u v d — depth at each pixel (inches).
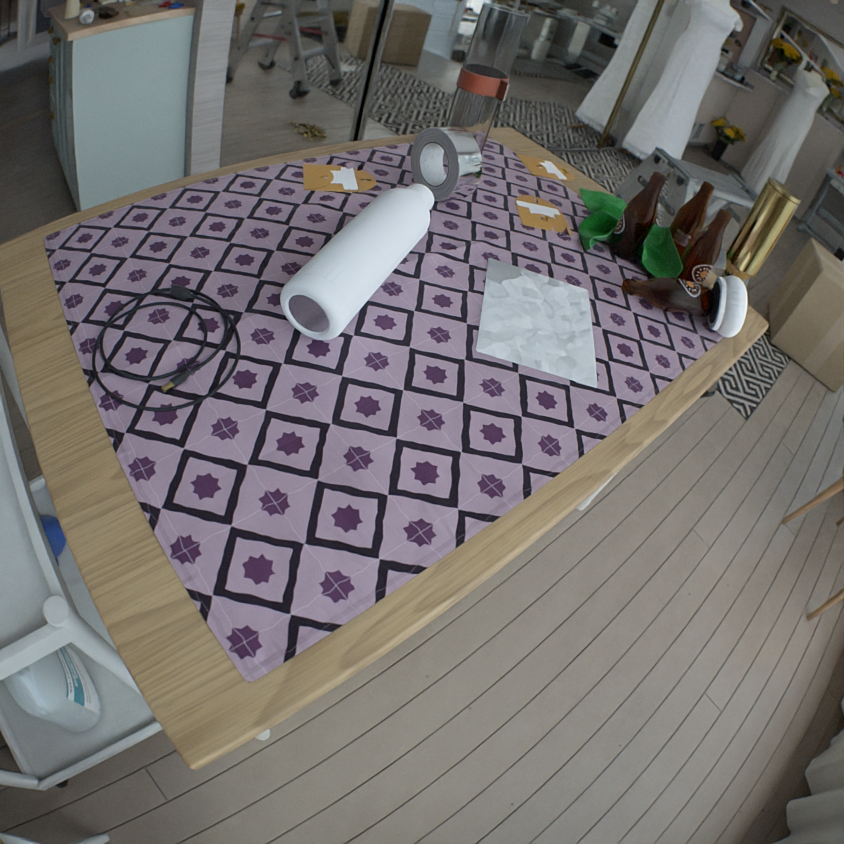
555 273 33.52
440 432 23.58
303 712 40.85
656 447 69.64
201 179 32.04
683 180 57.47
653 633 52.68
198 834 31.28
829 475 77.02
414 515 20.85
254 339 24.34
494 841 36.54
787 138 144.47
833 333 86.76
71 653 31.23
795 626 56.60
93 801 29.74
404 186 36.17
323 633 17.22
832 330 86.56
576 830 38.07
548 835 37.49
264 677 15.79
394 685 44.28
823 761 40.52
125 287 24.51
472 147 32.34
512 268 32.53
